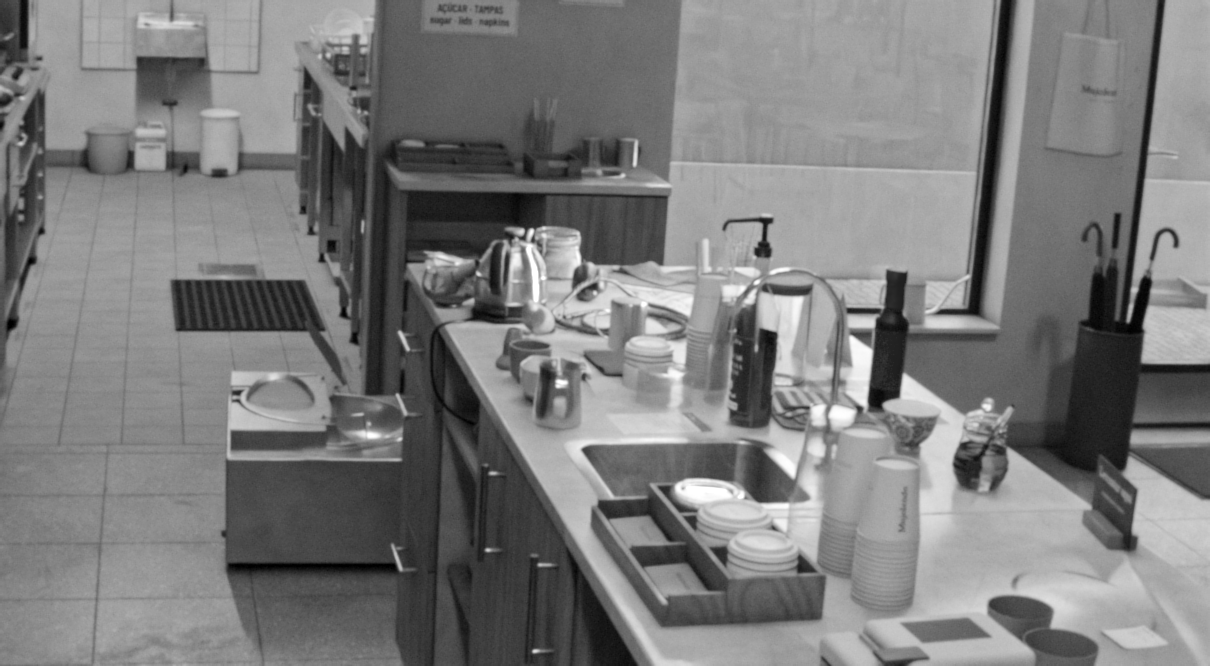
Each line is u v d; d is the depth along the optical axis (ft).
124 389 20.983
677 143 28.453
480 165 17.957
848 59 28.738
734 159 28.733
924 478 9.032
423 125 18.566
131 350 22.651
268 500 15.721
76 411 20.031
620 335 11.069
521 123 18.795
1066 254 20.624
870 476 7.317
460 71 18.510
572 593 8.207
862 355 11.379
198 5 35.378
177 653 14.108
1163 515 18.930
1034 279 20.610
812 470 9.048
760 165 28.816
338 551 15.958
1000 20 20.304
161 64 35.507
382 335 18.775
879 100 29.034
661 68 18.983
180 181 34.644
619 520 7.953
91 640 14.208
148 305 24.966
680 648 6.832
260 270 27.453
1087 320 20.547
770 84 28.551
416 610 12.754
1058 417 21.146
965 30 29.063
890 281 10.059
